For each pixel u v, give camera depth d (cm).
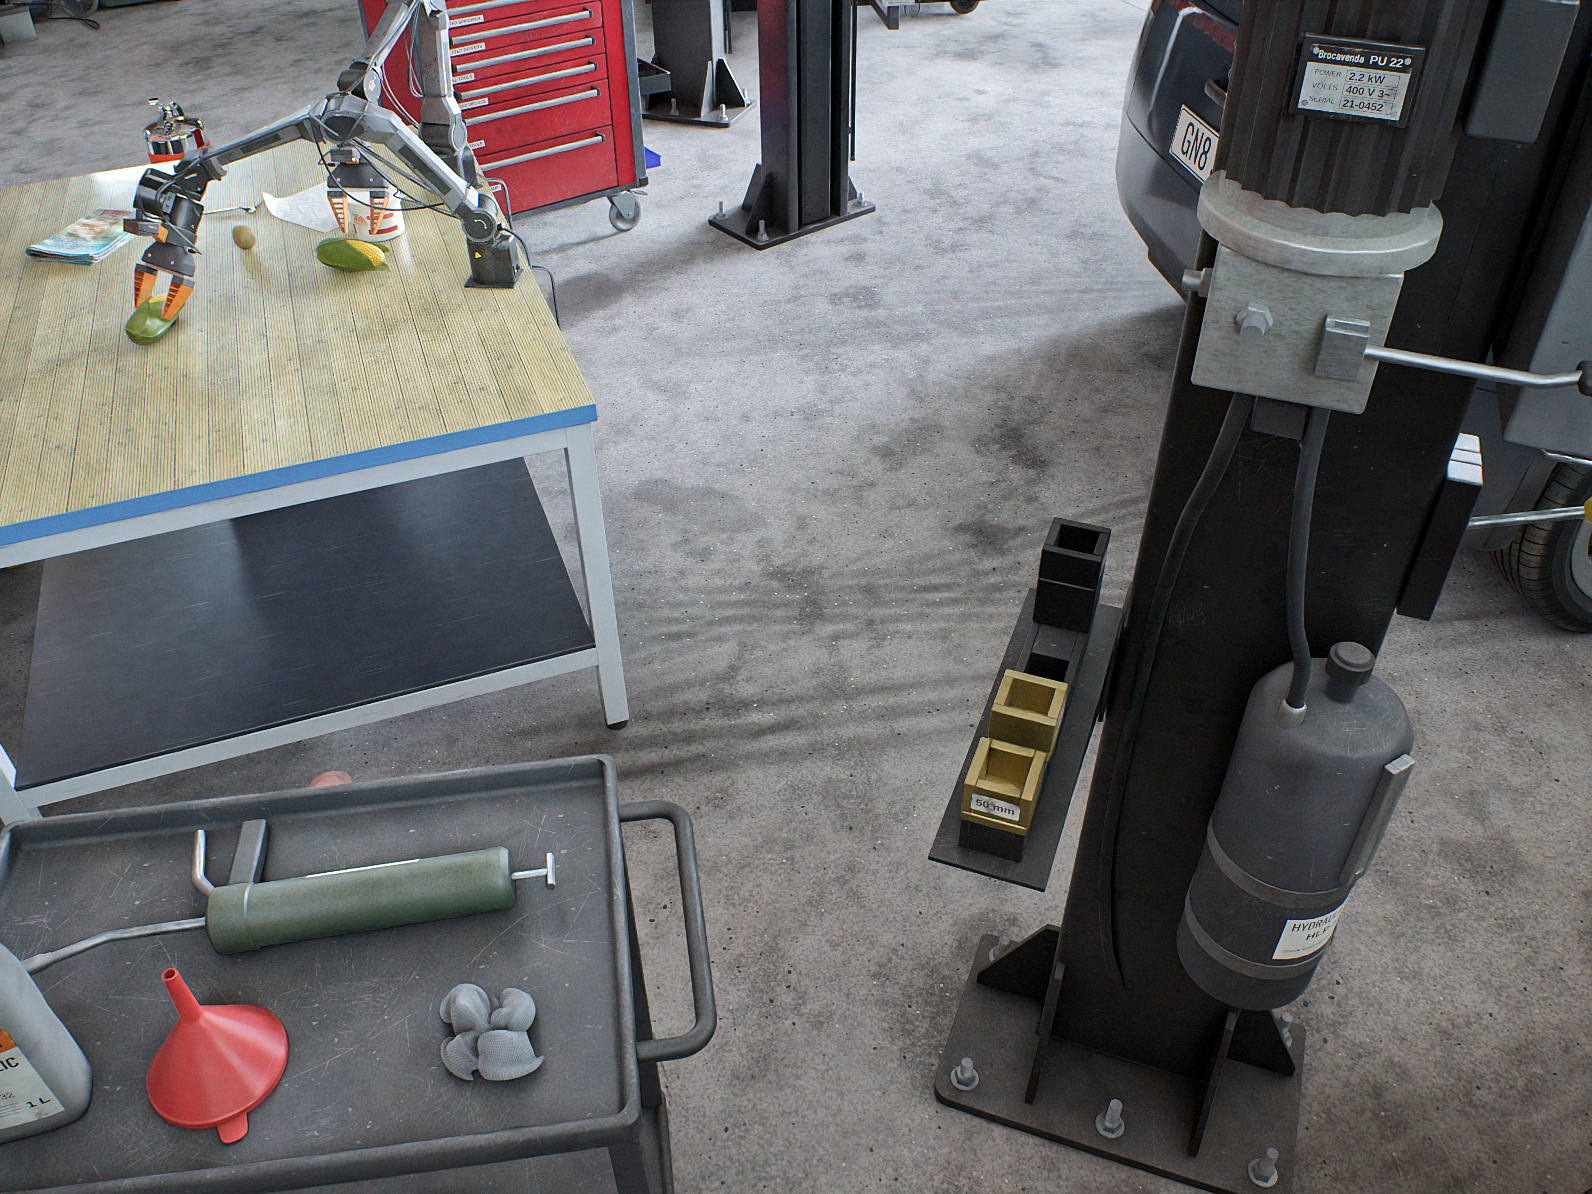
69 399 204.9
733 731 246.9
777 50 387.2
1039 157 481.1
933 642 266.4
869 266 407.2
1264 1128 180.2
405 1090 101.8
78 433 196.6
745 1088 188.9
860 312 382.4
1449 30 76.6
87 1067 101.1
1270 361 93.1
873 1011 198.9
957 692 254.7
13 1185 95.0
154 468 188.5
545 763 125.9
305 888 110.7
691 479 314.1
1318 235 85.4
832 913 213.5
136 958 111.5
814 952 207.5
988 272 403.2
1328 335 87.8
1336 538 124.7
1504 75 78.2
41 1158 96.8
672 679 258.4
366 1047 104.8
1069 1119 182.0
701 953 109.5
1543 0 74.9
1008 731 120.9
